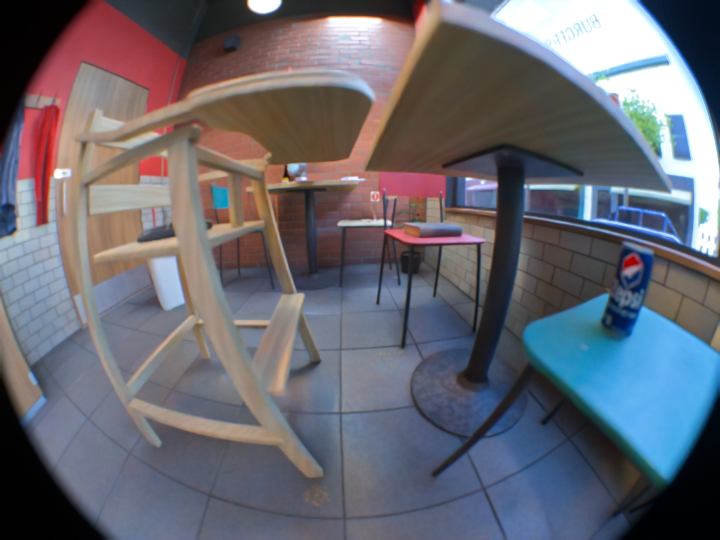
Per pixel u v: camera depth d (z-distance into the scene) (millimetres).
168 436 312
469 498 239
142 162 1167
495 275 481
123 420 262
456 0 662
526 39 63
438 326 1009
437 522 198
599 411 68
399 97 182
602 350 127
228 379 623
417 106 199
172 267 1059
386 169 676
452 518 199
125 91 629
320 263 2068
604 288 382
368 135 1778
